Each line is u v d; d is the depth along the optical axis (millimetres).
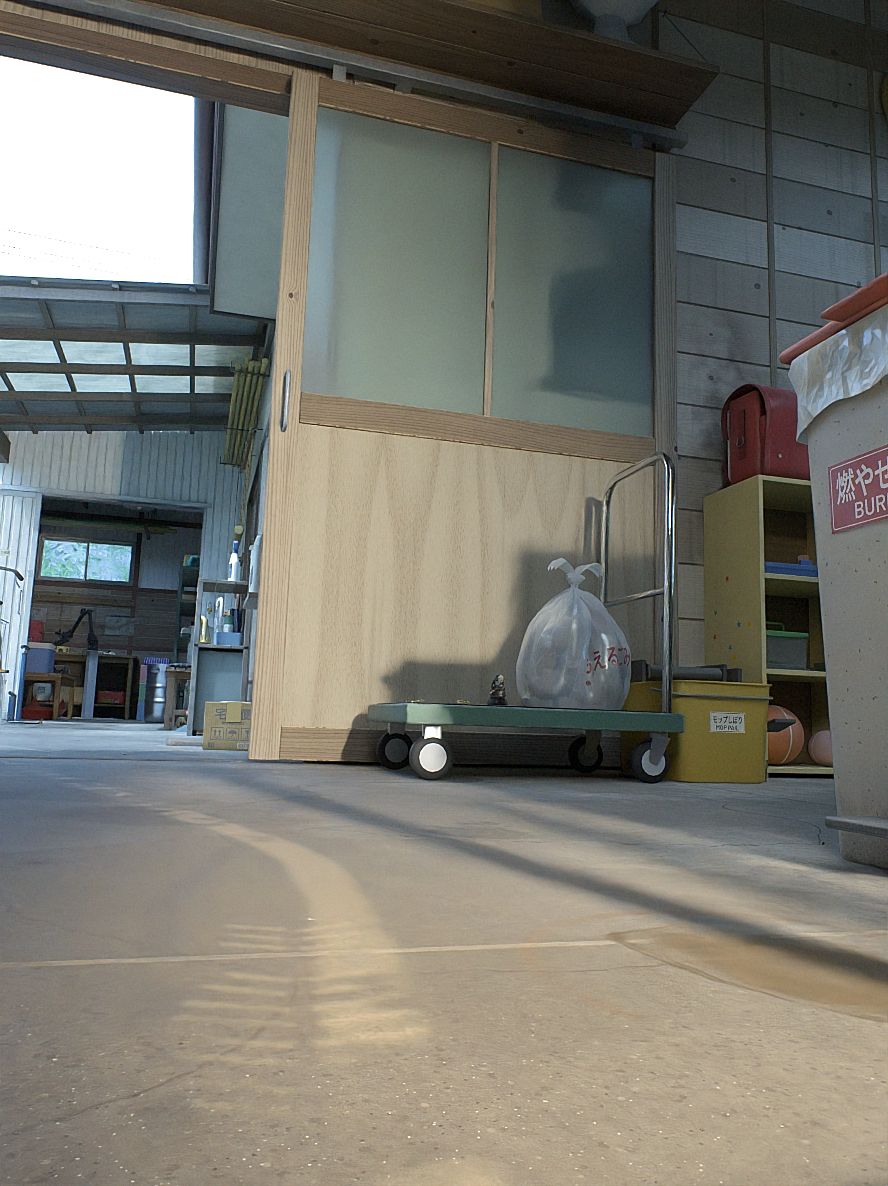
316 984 438
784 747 2562
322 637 2427
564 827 1138
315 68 2720
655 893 706
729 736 2190
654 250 2883
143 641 11637
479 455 2626
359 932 546
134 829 981
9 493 7754
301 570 2436
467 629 2545
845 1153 281
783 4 3270
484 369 2667
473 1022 391
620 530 2722
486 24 2606
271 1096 308
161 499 8090
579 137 2857
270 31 2655
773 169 3156
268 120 3710
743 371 3006
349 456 2516
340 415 2513
